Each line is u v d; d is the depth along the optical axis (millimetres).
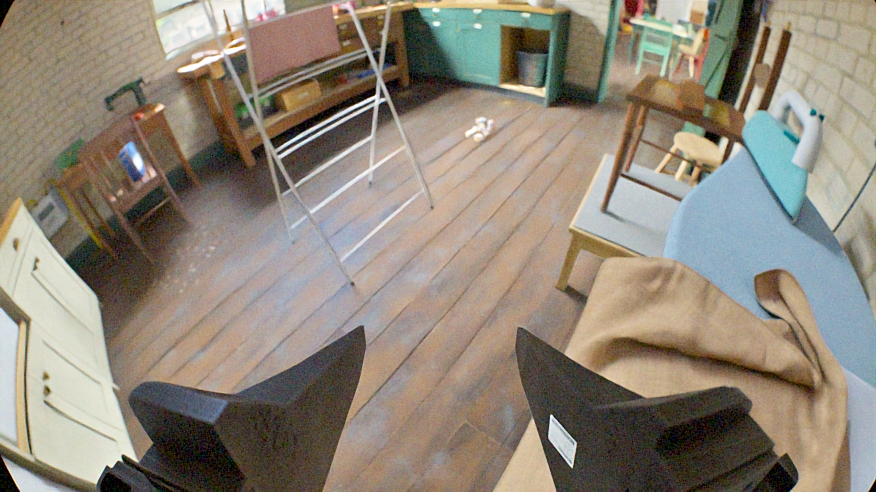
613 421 56
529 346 103
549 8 2097
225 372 1041
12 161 755
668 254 258
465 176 1876
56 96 955
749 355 155
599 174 1233
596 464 59
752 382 150
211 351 1105
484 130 2222
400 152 2128
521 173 1877
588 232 1002
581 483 64
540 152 2051
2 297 355
